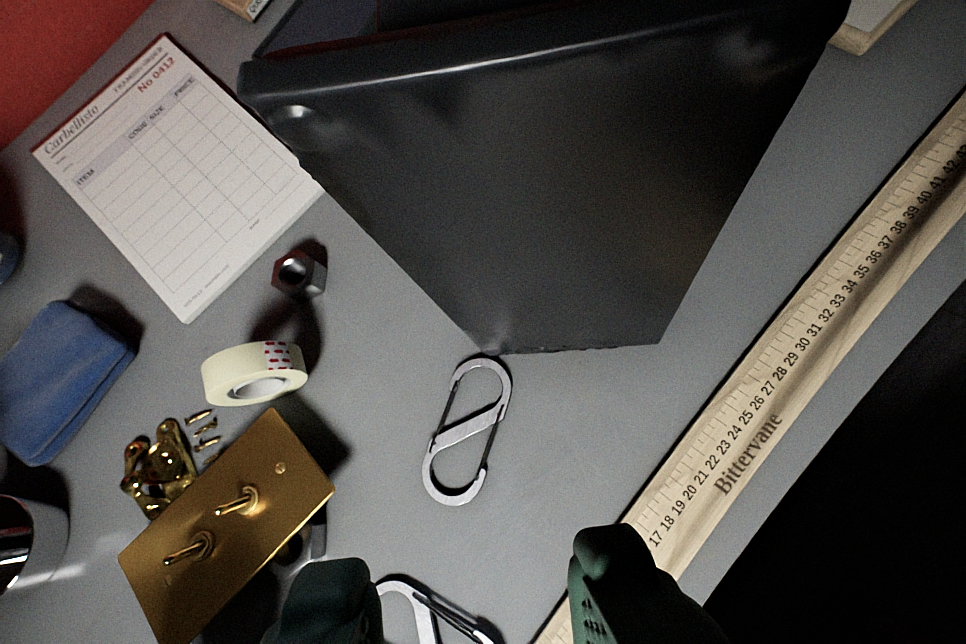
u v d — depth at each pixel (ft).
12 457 1.220
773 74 0.316
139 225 1.304
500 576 0.934
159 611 0.977
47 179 1.430
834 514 3.097
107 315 1.277
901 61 1.029
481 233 0.503
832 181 0.996
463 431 1.001
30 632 1.098
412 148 0.370
